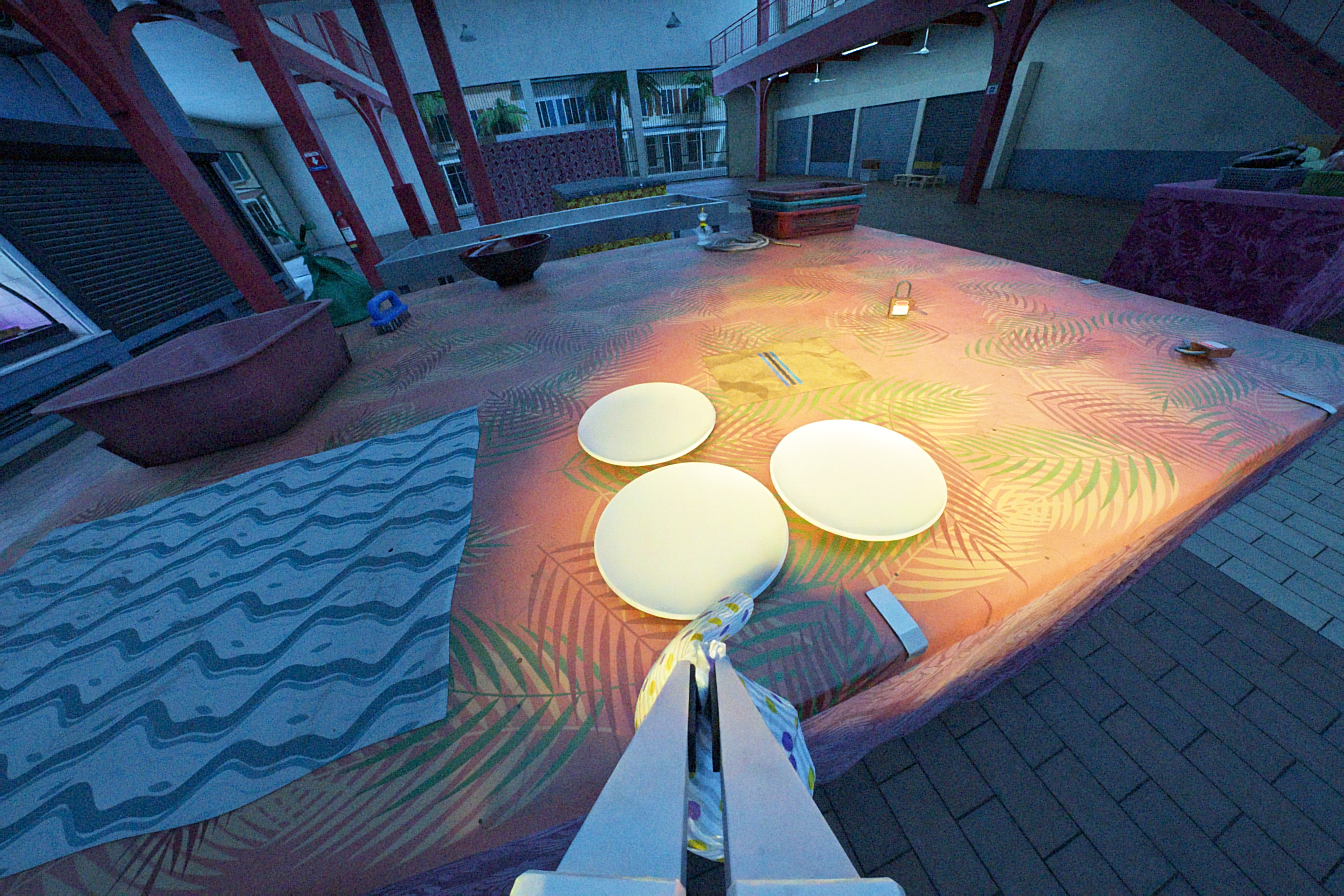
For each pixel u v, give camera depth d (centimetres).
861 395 49.3
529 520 37.7
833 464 38.9
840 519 33.3
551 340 73.5
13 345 284.3
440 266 200.8
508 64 1280.0
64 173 336.1
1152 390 44.7
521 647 27.7
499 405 56.0
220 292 499.2
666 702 10.4
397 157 1334.5
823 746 50.1
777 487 35.9
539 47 1278.1
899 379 51.6
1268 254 191.9
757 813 6.8
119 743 23.2
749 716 9.7
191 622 30.8
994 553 29.7
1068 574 29.2
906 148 1103.4
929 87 966.6
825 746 50.6
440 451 48.2
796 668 24.9
